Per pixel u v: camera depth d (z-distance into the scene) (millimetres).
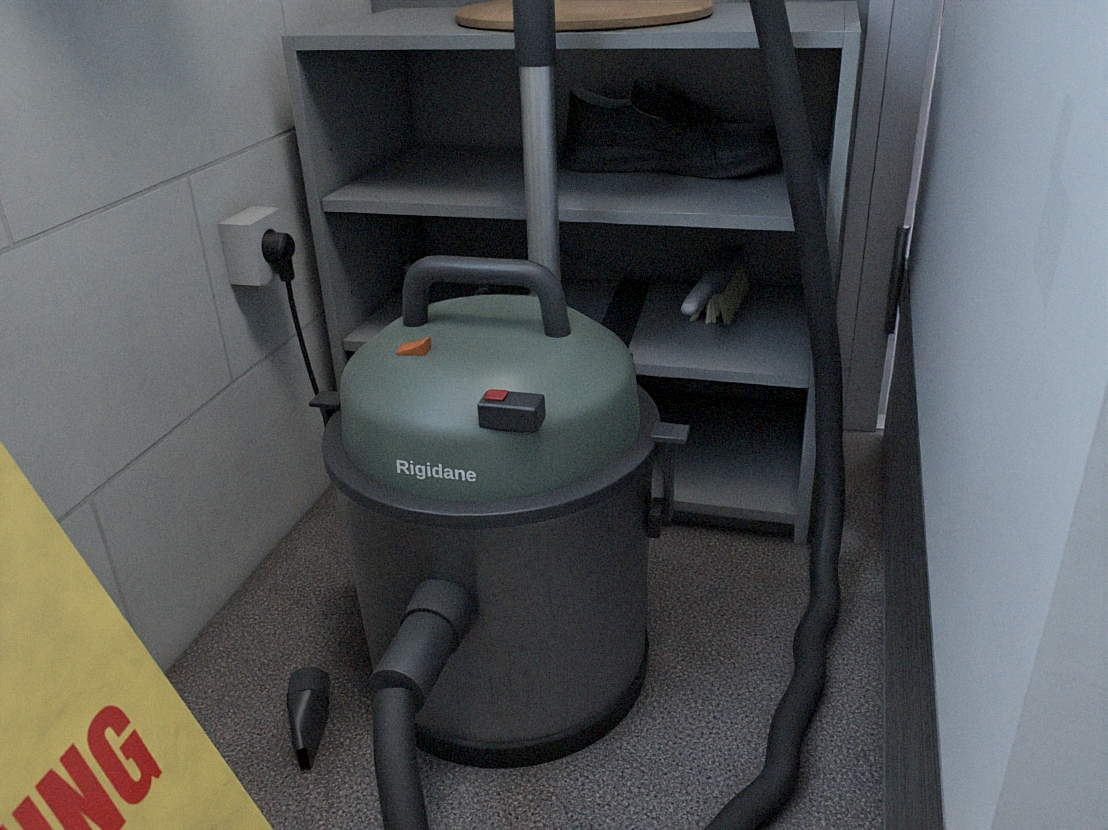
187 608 1081
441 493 785
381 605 875
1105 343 317
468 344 830
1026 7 553
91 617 406
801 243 1010
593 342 847
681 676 1019
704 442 1370
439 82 1384
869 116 1264
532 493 788
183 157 1003
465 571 804
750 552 1210
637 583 914
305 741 913
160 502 1017
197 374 1060
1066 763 382
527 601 823
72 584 400
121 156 914
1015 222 511
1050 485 370
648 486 888
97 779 395
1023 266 475
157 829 421
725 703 982
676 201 1109
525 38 925
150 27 937
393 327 875
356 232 1279
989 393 534
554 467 787
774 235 1359
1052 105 447
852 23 989
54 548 395
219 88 1052
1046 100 463
